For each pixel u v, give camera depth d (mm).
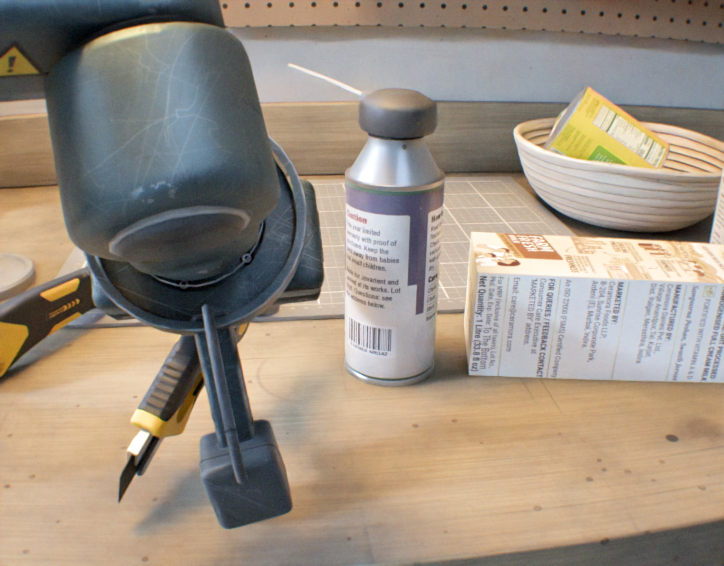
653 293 434
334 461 384
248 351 493
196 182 135
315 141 877
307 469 378
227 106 142
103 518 336
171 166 134
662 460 382
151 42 137
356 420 420
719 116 926
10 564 301
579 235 713
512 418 422
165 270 195
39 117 821
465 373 470
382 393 447
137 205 134
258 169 144
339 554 321
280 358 485
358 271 433
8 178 845
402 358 447
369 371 454
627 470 375
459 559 321
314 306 550
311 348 498
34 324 467
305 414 425
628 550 335
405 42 866
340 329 524
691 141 815
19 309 453
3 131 821
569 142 677
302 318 536
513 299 443
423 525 339
